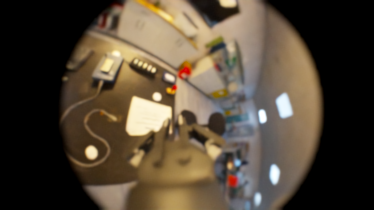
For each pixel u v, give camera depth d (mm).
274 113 1444
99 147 92
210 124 898
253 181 2321
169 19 484
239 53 1167
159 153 52
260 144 3006
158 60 1180
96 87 106
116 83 175
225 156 3354
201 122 1996
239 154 2853
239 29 649
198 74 1491
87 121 74
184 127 101
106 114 138
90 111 87
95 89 103
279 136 1113
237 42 882
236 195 2541
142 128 243
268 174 1230
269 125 1918
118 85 182
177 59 1234
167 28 588
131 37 533
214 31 834
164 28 578
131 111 219
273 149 1395
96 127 100
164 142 73
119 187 269
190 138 848
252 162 2988
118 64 159
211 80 1698
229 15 419
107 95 145
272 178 822
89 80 77
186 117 866
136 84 249
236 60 1472
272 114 1599
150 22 426
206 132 87
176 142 75
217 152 64
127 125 197
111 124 149
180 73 1525
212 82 1780
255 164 2784
